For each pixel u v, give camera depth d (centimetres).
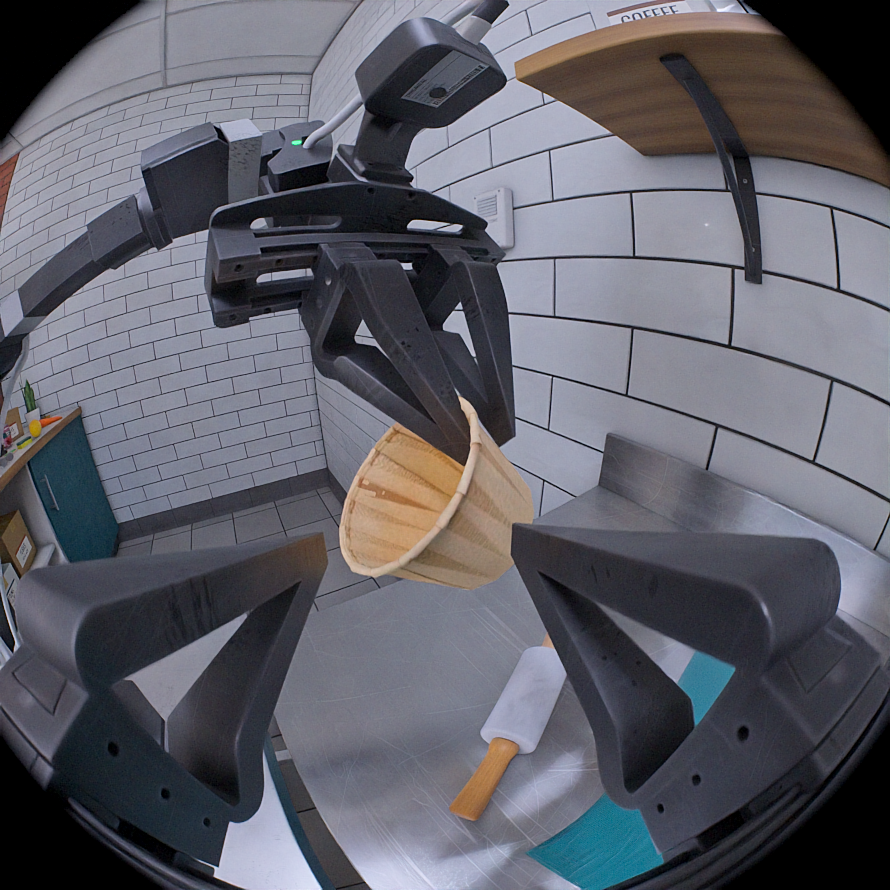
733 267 29.9
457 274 14.3
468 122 57.5
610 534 6.2
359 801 15.1
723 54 6.7
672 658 24.4
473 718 22.4
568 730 20.2
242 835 13.4
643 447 47.0
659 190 34.2
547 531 7.5
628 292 44.3
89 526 119.9
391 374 13.6
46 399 114.6
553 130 43.0
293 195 10.5
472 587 13.2
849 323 17.9
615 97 20.1
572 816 12.9
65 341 115.3
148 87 72.8
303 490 232.9
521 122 47.2
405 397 13.2
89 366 130.4
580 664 5.6
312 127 14.6
